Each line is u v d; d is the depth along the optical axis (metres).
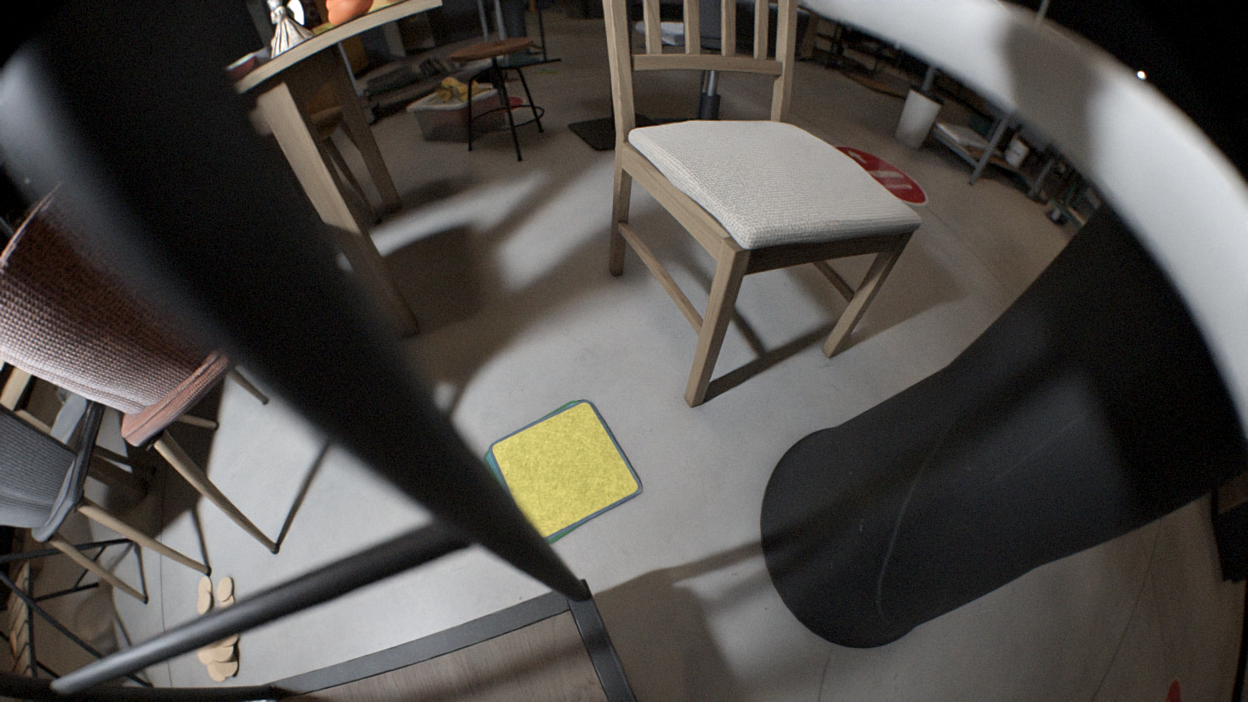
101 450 0.586
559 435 0.818
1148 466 0.108
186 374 0.365
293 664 0.653
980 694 0.558
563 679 0.505
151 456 0.882
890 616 0.502
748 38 0.571
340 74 0.652
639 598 0.701
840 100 1.881
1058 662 0.537
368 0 0.252
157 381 0.329
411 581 0.723
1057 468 0.200
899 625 0.519
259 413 0.899
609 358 0.893
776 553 0.692
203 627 0.135
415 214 1.195
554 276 1.006
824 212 0.439
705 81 1.812
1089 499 0.174
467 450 0.101
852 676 0.619
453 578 0.724
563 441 0.813
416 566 0.154
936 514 0.362
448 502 0.104
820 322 0.928
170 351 0.316
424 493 0.094
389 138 1.614
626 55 0.441
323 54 0.496
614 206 0.776
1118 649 0.484
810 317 0.934
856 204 0.458
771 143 0.523
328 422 0.057
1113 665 0.470
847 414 0.824
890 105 2.073
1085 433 0.164
